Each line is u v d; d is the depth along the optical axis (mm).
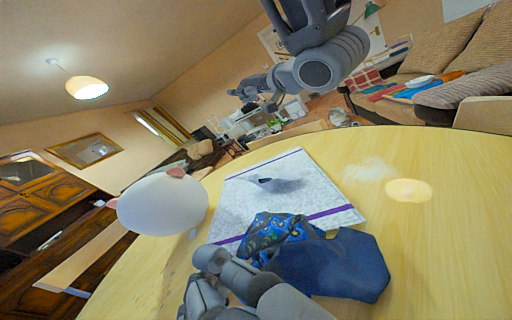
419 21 2460
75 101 2258
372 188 366
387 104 1263
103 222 1822
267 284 69
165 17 1609
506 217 225
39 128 2135
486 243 213
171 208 438
